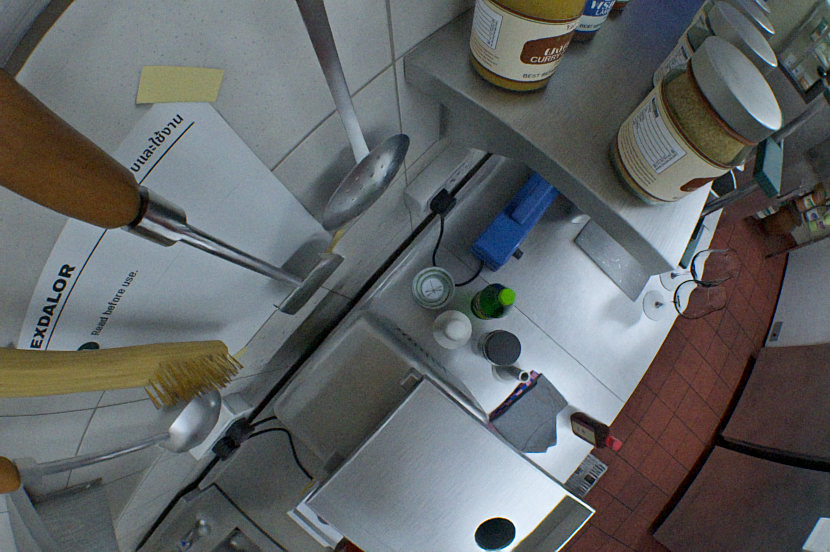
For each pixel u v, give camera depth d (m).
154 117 0.113
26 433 0.095
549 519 0.304
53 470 0.090
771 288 1.590
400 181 0.446
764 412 1.088
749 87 0.104
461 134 0.406
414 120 0.345
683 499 1.216
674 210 0.212
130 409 0.228
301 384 0.406
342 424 0.394
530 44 0.179
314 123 0.220
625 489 1.368
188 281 0.211
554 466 0.636
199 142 0.146
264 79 0.156
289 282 0.247
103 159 0.070
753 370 1.366
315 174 0.269
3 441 0.064
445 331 0.511
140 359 0.148
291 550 0.587
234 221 0.216
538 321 0.707
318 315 0.568
